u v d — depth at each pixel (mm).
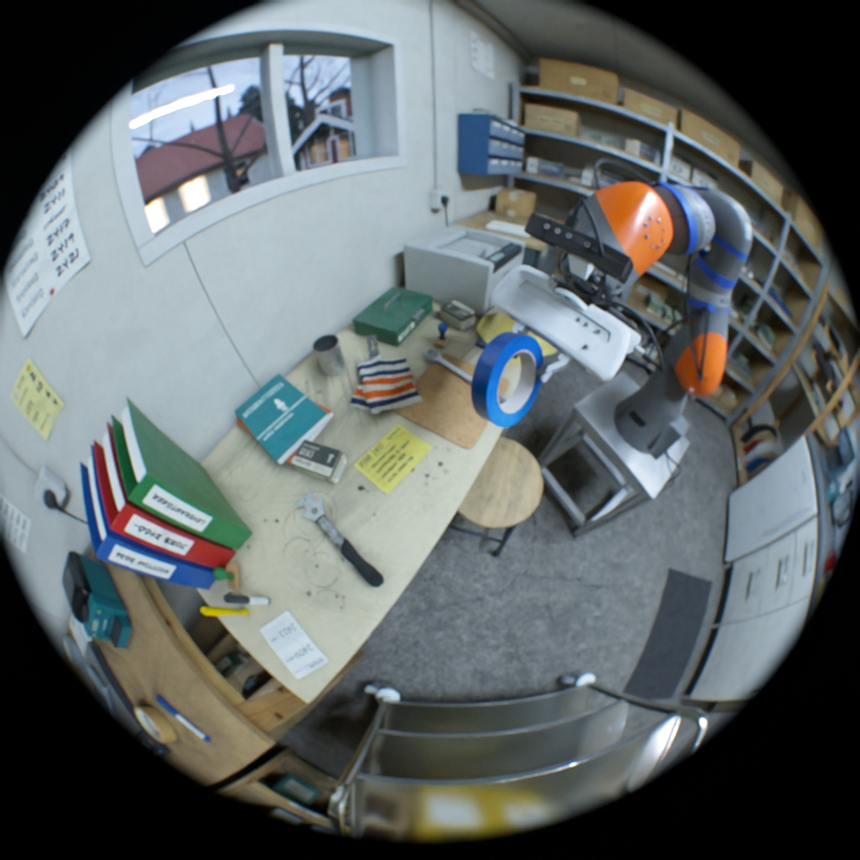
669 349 585
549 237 236
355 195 659
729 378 1386
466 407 687
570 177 1258
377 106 527
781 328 698
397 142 635
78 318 187
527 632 872
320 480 577
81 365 225
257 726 157
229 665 489
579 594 948
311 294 738
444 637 890
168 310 387
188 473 422
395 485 569
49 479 141
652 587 880
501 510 786
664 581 879
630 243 230
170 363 441
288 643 350
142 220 227
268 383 705
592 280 275
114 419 309
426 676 772
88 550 241
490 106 825
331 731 536
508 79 734
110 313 259
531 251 1054
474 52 442
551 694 556
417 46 316
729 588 633
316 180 521
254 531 496
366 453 617
